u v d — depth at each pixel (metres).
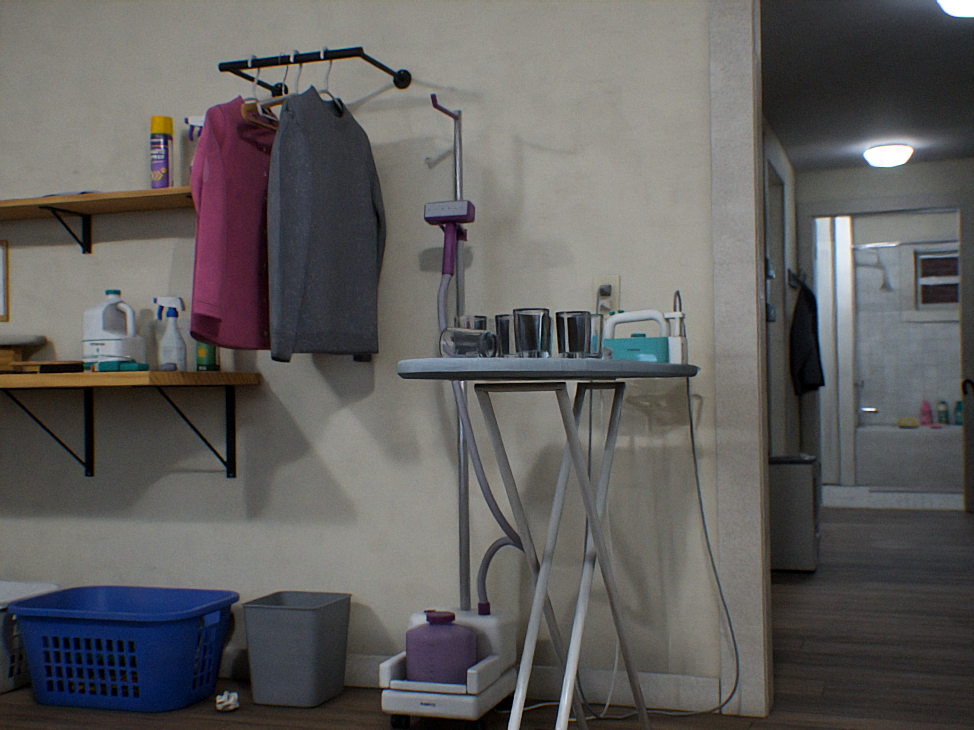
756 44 3.123
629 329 3.201
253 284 3.155
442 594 3.370
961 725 2.978
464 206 3.091
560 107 3.268
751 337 3.079
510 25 3.317
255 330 3.168
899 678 3.449
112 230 3.737
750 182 3.083
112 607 3.604
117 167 3.732
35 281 3.829
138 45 3.710
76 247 3.780
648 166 3.188
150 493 3.685
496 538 3.319
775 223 7.243
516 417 3.302
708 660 3.126
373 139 3.450
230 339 3.085
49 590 3.564
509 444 3.308
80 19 3.780
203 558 3.622
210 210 2.954
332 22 3.495
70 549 3.778
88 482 3.758
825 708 3.142
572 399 3.251
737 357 3.090
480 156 3.343
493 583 3.321
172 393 3.662
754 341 3.076
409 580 3.403
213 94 3.623
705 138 3.139
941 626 4.168
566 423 2.180
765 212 6.266
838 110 6.325
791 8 4.590
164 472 3.669
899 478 9.651
